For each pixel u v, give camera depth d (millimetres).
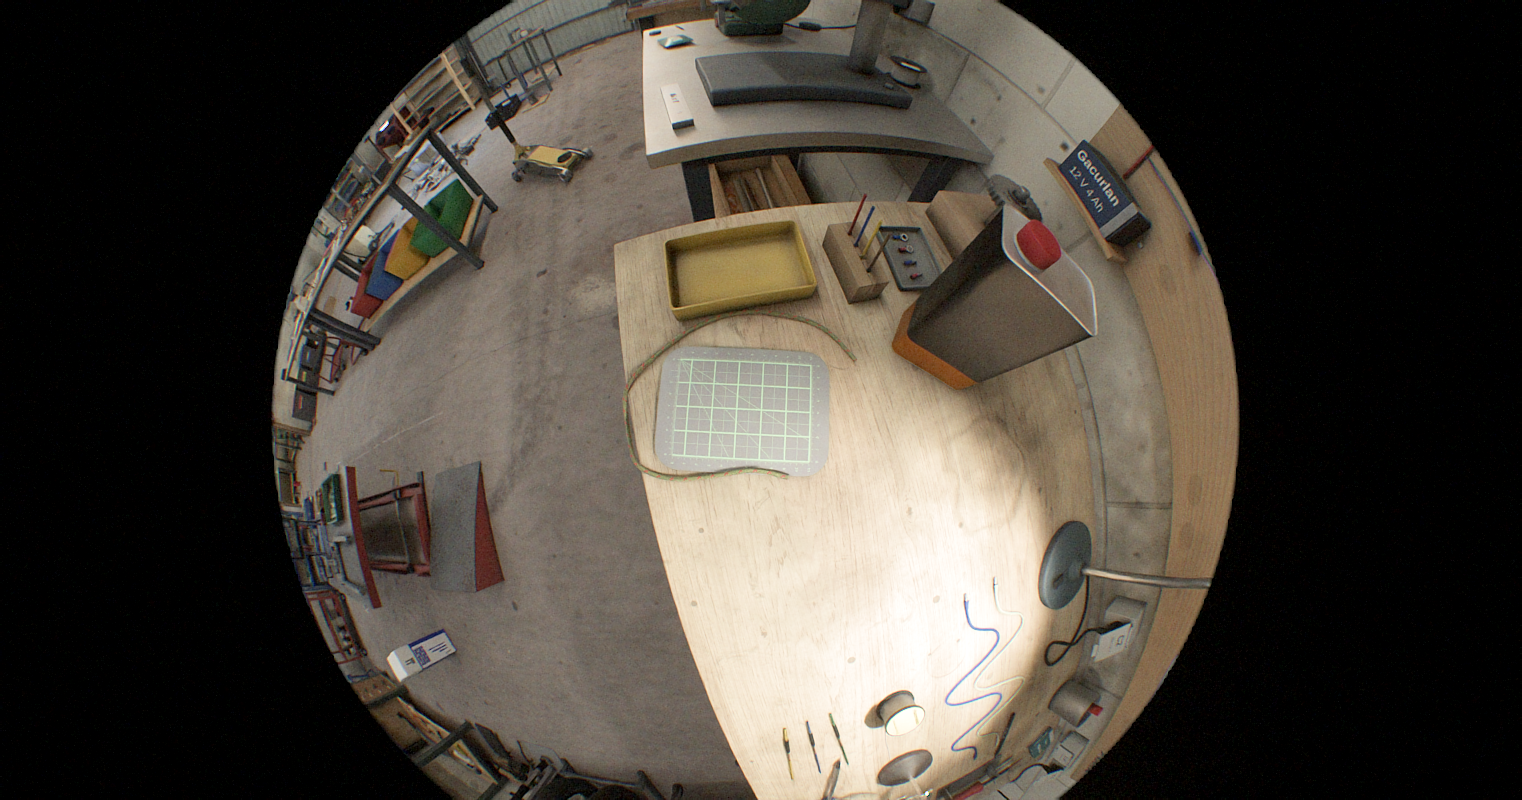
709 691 274
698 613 288
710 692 273
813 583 295
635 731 903
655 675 958
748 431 312
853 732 264
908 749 255
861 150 371
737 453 309
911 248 345
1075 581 268
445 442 1067
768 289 335
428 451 1058
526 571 1003
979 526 304
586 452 1078
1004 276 155
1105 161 107
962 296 198
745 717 268
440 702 793
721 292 333
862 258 302
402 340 1143
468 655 907
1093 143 115
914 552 300
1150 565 166
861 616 289
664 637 986
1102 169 111
